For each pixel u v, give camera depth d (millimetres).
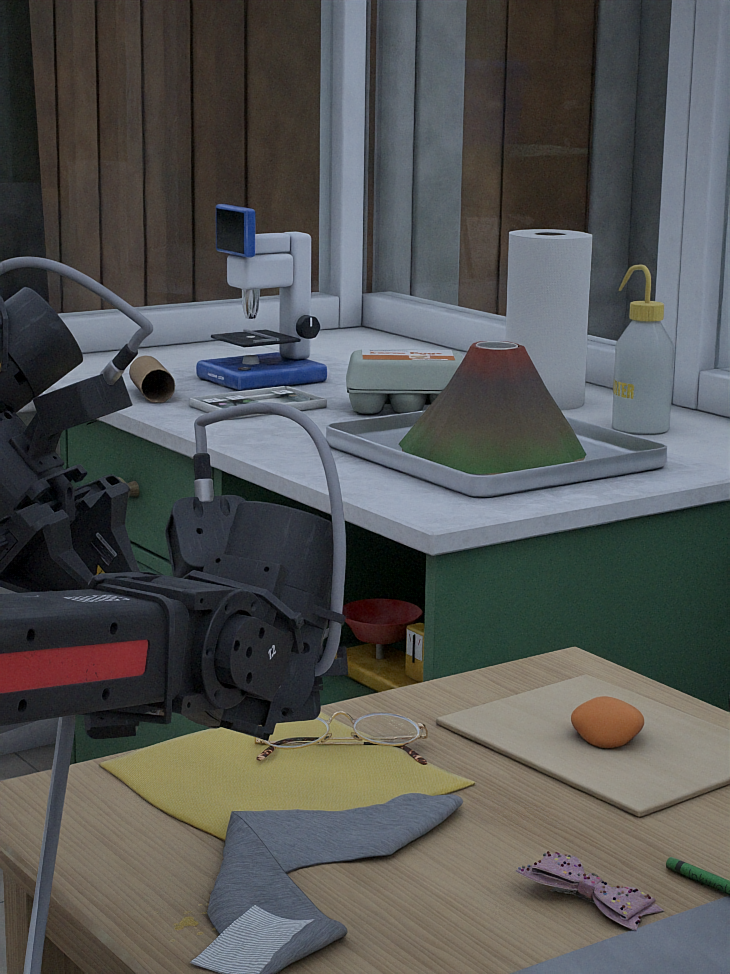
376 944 1101
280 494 2188
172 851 1219
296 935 1083
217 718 994
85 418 1113
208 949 1085
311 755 1378
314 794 1308
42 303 1175
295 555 964
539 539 1871
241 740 1402
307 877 1185
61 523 1126
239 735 1411
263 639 913
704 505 2001
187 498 1048
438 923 1127
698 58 2357
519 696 1492
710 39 2336
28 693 767
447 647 1831
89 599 834
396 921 1129
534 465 1992
